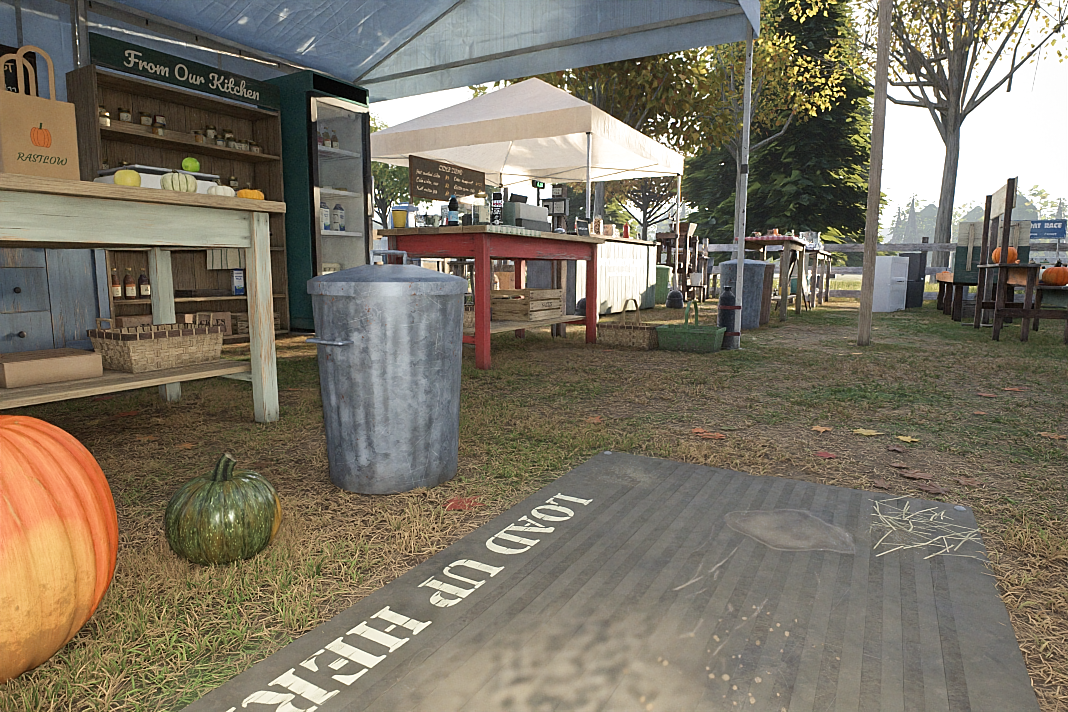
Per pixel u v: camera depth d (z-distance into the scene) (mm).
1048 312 4626
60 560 750
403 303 1390
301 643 866
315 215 4596
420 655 841
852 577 1063
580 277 6468
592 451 1801
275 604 956
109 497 908
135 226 1724
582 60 4565
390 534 1180
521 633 896
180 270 4333
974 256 6454
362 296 1372
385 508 1361
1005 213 4700
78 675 780
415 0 4805
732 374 3191
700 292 10285
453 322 1499
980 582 1041
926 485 1526
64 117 1895
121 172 1776
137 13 3962
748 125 4001
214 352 2188
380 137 7123
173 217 1817
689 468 1655
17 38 3408
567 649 860
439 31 5156
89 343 3508
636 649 858
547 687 780
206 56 4431
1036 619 931
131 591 991
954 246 10429
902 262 8492
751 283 5465
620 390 2697
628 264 7623
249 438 1925
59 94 3648
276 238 4742
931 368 3361
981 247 5781
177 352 2067
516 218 4022
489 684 785
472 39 5008
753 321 5544
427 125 7010
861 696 758
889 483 1540
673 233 10358
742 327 5534
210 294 4270
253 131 4731
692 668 818
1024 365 3457
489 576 1066
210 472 1139
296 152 4611
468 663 827
